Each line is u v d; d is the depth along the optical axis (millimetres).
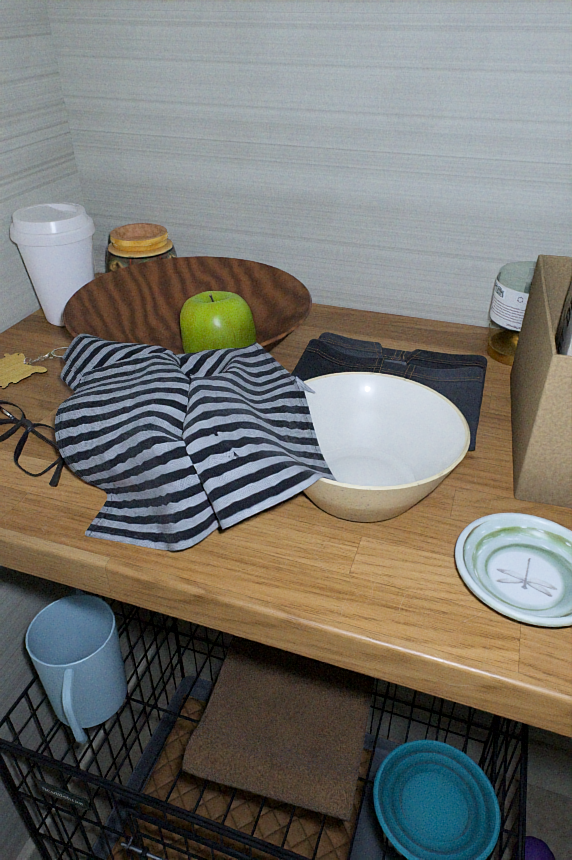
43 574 481
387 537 469
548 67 601
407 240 733
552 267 586
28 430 547
